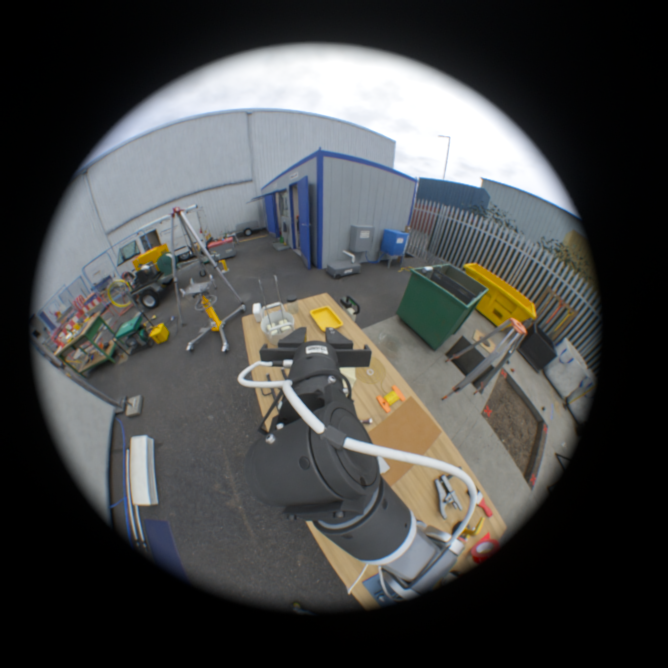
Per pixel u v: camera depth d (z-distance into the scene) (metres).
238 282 3.165
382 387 0.633
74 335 0.755
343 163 1.974
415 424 0.497
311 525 0.267
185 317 2.351
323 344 0.179
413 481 0.343
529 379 1.173
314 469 0.050
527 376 1.223
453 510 0.213
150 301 2.509
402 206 3.084
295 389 0.110
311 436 0.062
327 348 0.174
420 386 1.466
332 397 0.094
